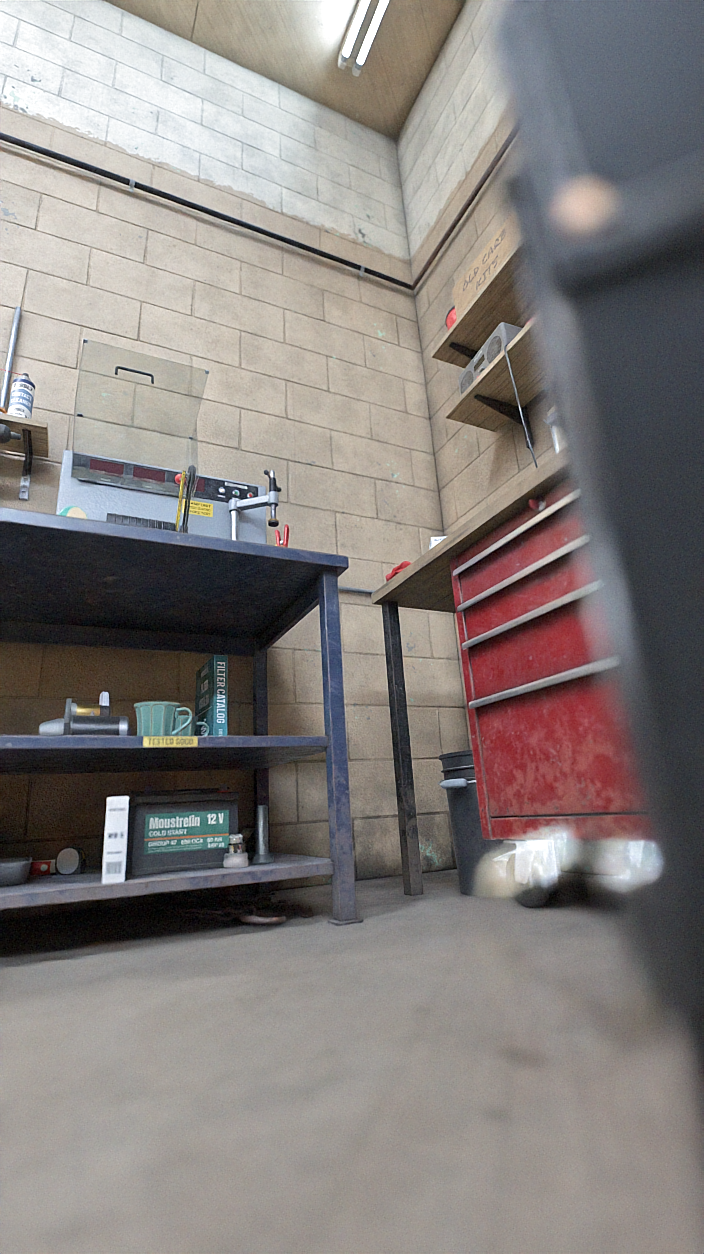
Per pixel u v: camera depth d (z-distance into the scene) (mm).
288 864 1297
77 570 1401
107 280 2281
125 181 2422
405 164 3316
